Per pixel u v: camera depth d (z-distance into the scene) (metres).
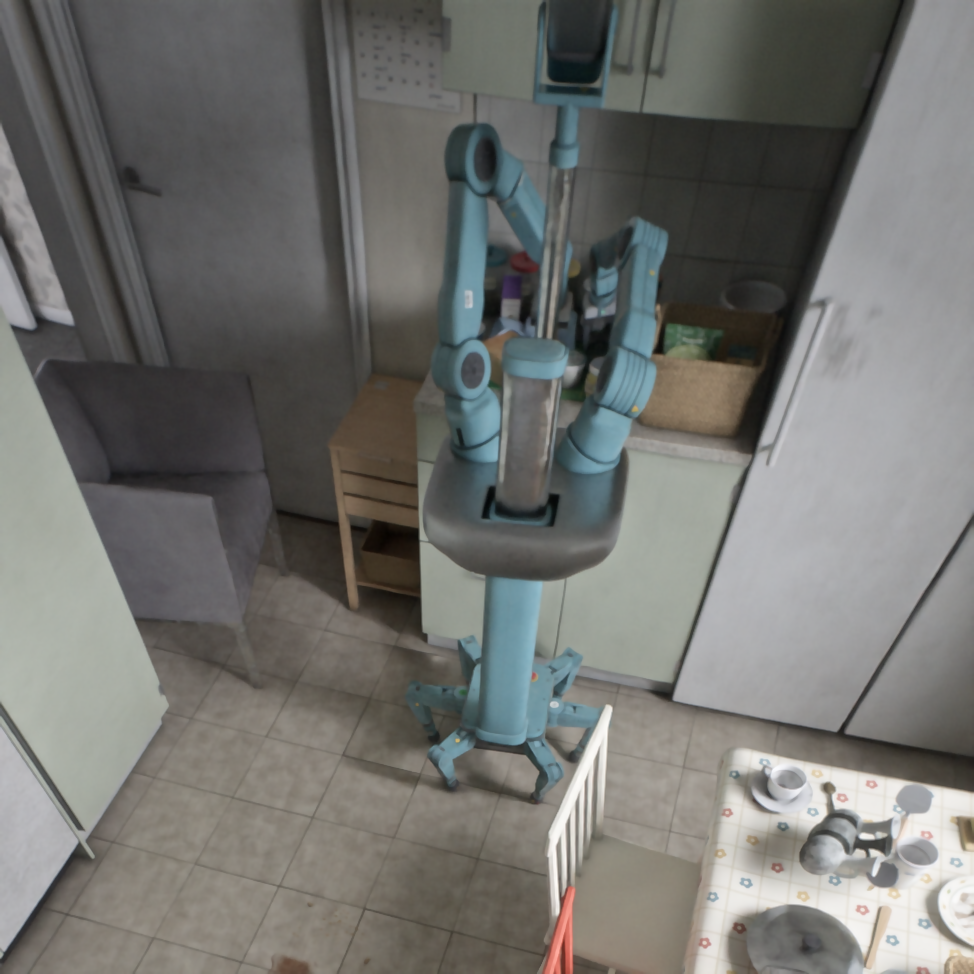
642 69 1.961
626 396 1.896
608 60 1.517
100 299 2.941
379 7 2.254
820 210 2.303
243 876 2.653
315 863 2.680
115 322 3.048
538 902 2.606
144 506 2.477
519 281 2.477
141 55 2.535
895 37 1.738
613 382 1.873
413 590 3.187
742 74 1.926
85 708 2.458
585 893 2.081
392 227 2.604
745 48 1.898
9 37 2.456
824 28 1.851
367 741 2.952
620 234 2.022
